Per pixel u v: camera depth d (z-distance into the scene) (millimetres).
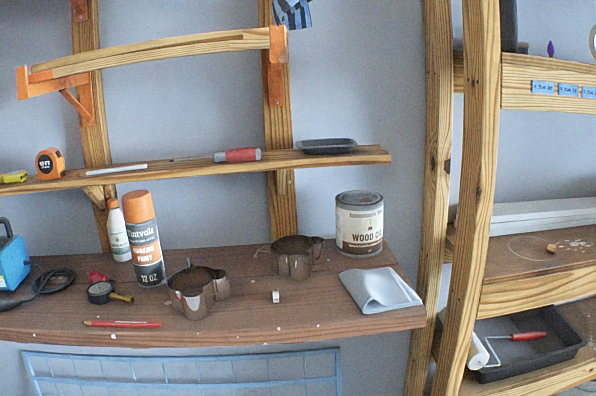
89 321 736
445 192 1005
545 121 1055
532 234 1028
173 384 1220
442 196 1008
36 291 827
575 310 1251
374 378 1317
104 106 939
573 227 1049
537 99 716
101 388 1255
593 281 894
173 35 904
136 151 994
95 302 797
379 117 1019
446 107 930
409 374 1277
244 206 1070
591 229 1027
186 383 1263
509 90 706
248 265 958
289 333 744
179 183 1033
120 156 994
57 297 824
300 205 1082
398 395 1360
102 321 736
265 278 902
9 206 1004
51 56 880
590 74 704
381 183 1080
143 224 823
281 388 1297
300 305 801
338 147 897
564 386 1034
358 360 1281
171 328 736
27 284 877
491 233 1031
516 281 860
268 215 1084
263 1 862
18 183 872
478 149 755
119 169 886
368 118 1018
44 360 1201
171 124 980
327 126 1017
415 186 1091
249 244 1060
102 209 998
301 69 963
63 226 1042
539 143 1077
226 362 1241
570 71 700
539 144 1078
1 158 953
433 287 1099
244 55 939
